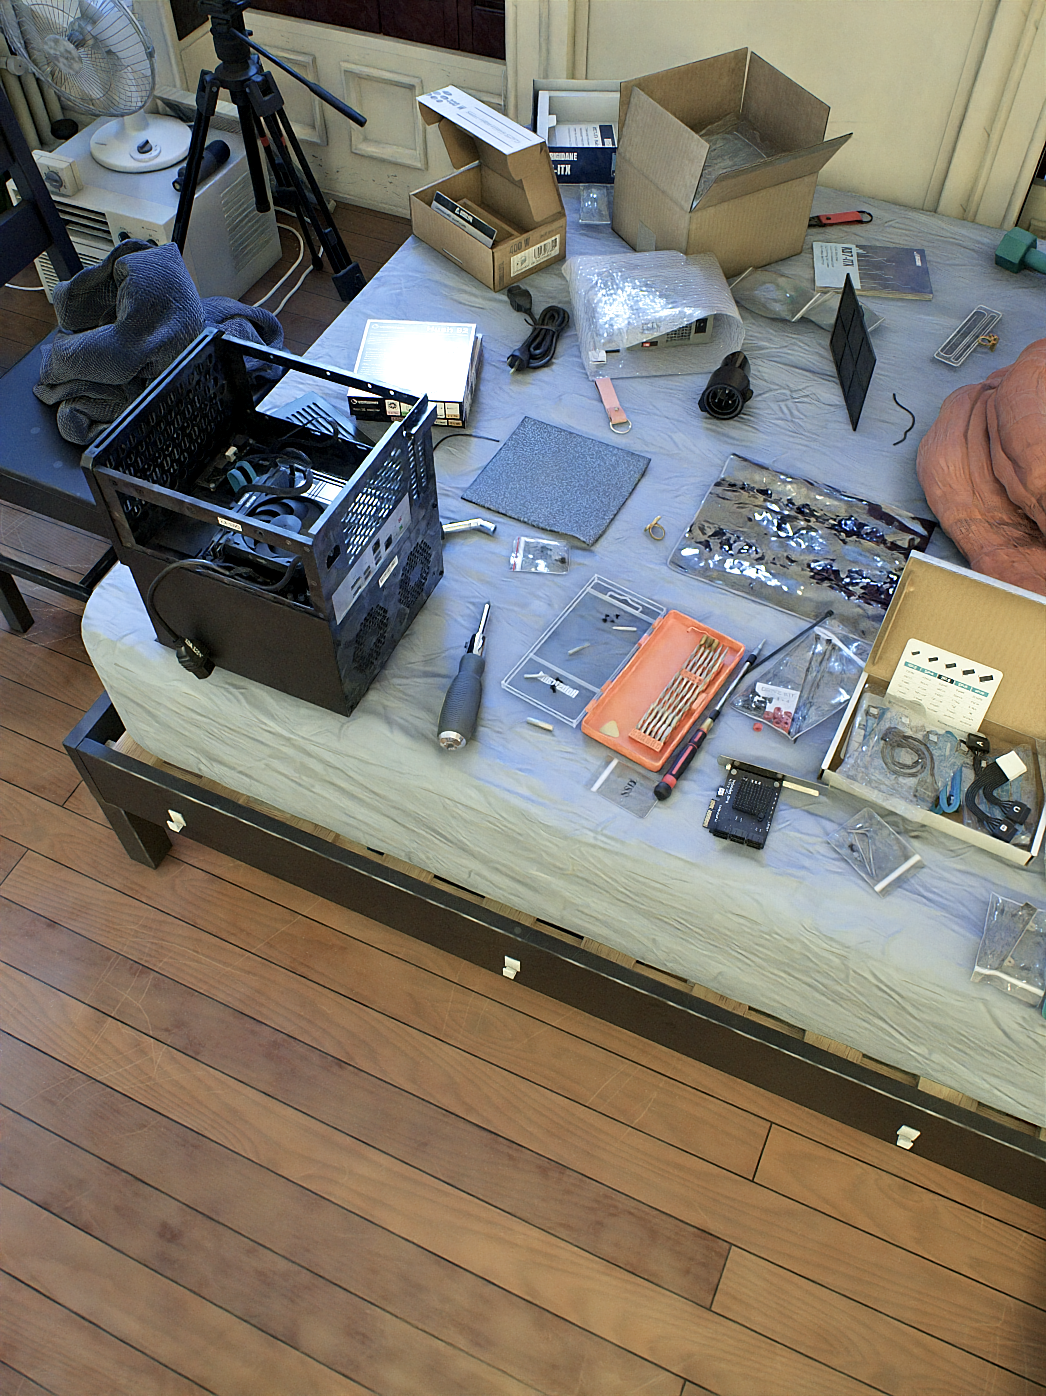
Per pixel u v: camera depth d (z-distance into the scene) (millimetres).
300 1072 1609
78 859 1807
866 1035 1251
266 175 2586
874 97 1999
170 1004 1668
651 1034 1421
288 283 2695
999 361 1659
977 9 1827
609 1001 1398
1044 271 1750
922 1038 1198
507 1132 1560
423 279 1780
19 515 2253
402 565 1268
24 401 1754
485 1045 1631
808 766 1254
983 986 1110
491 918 1389
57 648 2056
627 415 1591
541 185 1688
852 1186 1515
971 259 1809
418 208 1797
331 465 1310
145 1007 1665
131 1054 1624
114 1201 1508
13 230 1753
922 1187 1513
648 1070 1609
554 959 1372
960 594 1226
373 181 2823
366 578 1195
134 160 2429
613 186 1934
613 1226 1489
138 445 1187
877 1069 1326
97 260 2480
